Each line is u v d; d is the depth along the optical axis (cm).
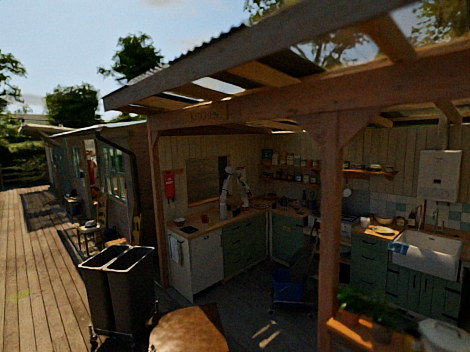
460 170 254.9
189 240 295.3
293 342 242.2
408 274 256.1
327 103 132.5
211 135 366.8
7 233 575.3
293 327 261.1
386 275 272.1
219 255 328.2
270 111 161.6
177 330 206.1
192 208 355.4
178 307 298.9
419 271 248.5
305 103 142.2
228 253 339.7
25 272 393.7
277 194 445.2
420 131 279.1
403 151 293.7
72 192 709.6
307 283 337.4
